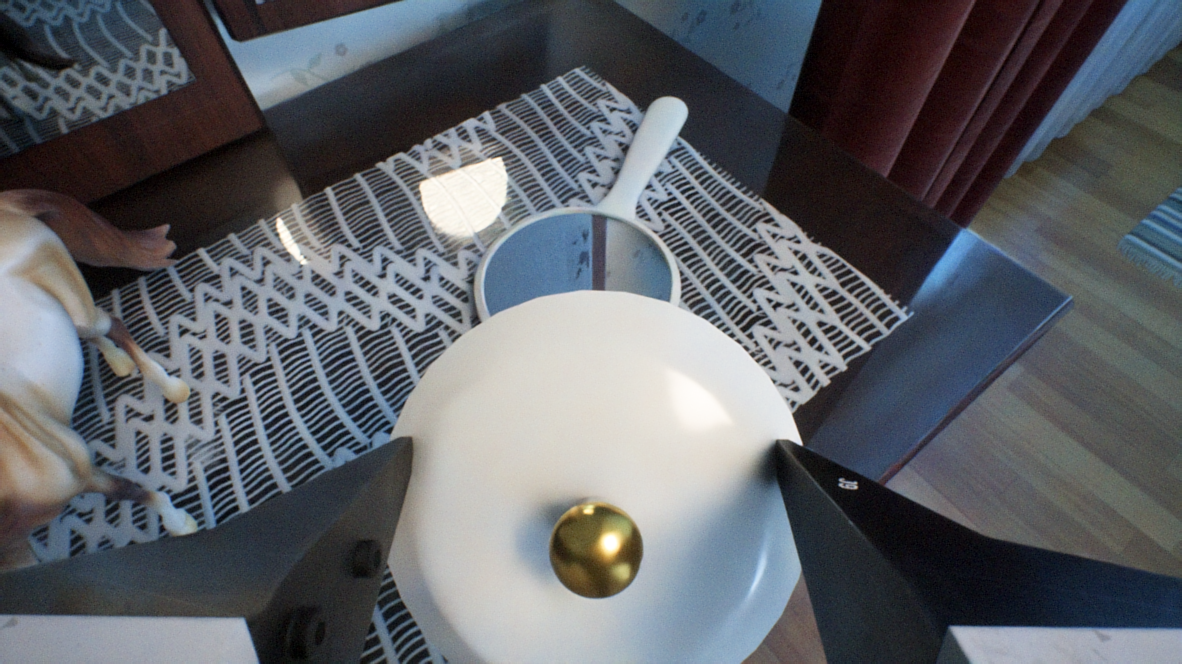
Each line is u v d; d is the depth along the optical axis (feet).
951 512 3.339
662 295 1.108
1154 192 4.608
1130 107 5.146
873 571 0.273
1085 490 3.390
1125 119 5.064
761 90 2.977
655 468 0.403
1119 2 2.050
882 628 0.264
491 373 0.414
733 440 0.409
